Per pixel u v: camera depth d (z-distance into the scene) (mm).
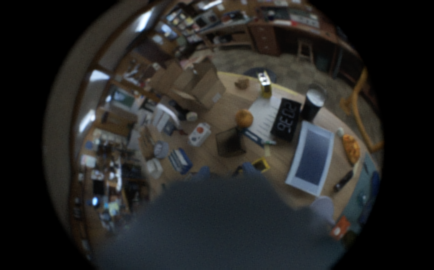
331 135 178
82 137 1536
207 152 448
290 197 244
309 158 215
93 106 1901
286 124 280
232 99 447
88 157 1625
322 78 755
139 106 1908
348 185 113
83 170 1133
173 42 3052
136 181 2226
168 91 562
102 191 1174
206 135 449
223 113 454
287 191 256
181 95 408
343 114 557
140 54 2623
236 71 1637
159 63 3535
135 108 5115
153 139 741
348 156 136
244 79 388
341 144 166
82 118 1185
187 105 607
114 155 2284
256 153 343
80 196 724
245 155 362
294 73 1046
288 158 281
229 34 1580
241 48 1752
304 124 240
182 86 515
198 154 471
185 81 505
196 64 430
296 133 280
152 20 1288
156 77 650
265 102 362
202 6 804
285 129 278
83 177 1039
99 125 2895
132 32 1034
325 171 174
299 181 217
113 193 1594
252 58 1520
